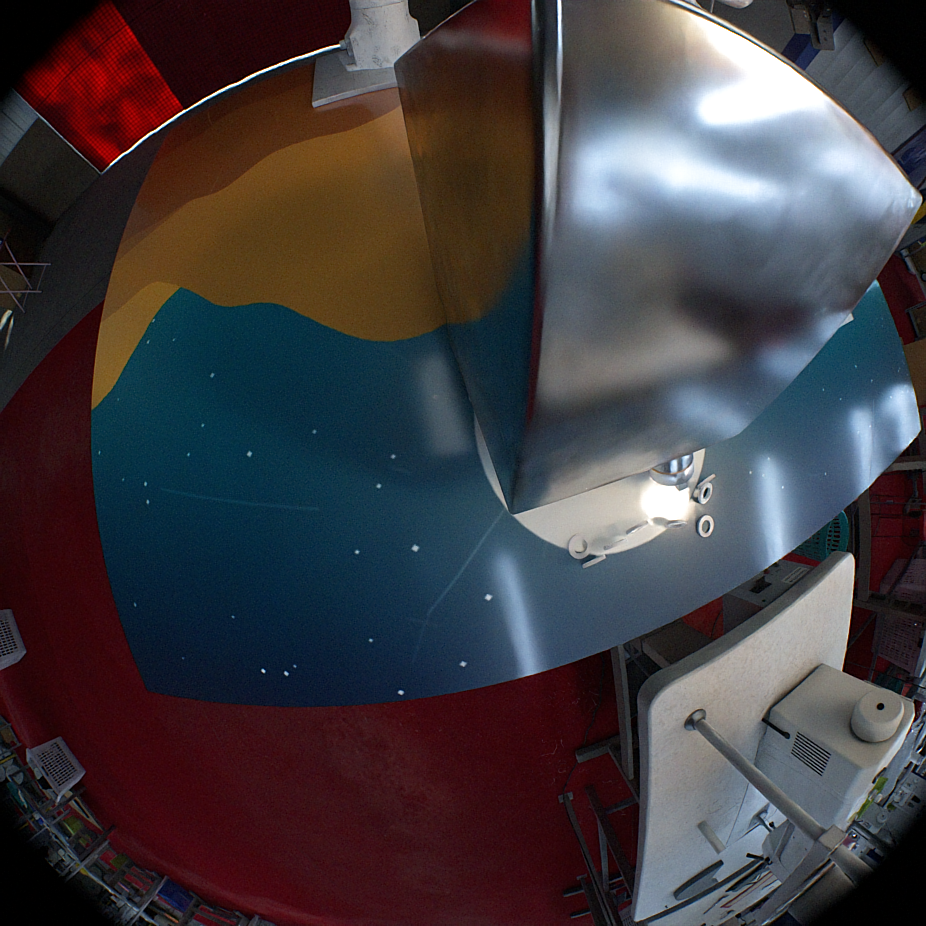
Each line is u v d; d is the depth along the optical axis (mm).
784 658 310
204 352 307
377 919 803
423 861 915
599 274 64
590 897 705
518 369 99
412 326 310
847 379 317
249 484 296
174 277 316
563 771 987
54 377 1108
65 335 1133
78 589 1006
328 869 881
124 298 315
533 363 89
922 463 496
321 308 311
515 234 63
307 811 941
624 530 296
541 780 983
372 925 784
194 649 278
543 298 68
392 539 293
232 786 937
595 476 198
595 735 1005
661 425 155
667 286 70
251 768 959
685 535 296
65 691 912
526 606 289
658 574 292
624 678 775
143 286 316
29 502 1034
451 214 117
